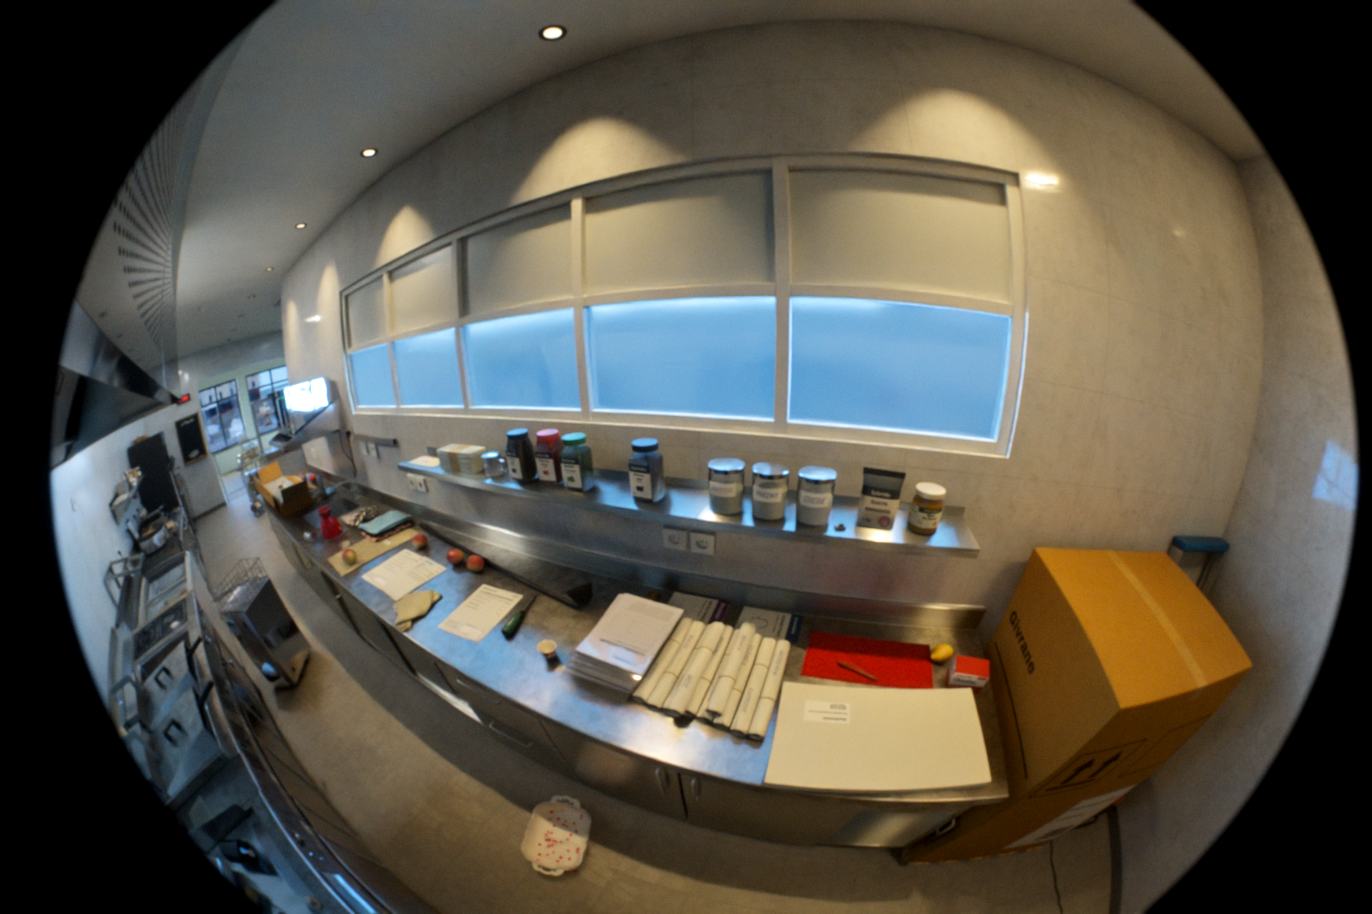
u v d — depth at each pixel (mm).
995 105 532
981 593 1058
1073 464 830
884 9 435
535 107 921
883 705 831
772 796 745
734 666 982
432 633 1102
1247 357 372
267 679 1157
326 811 551
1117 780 359
